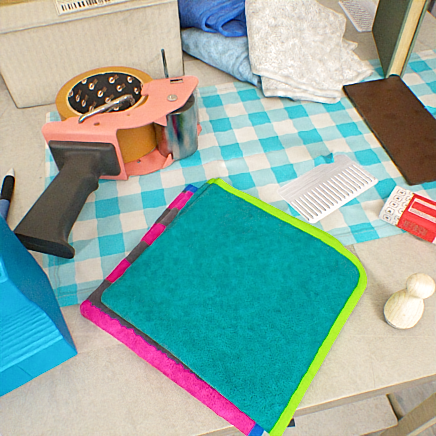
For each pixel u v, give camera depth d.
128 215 0.396
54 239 0.323
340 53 0.518
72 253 0.327
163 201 0.405
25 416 0.293
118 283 0.327
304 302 0.320
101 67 0.449
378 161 0.428
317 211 0.391
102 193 0.413
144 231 0.384
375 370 0.305
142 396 0.299
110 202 0.406
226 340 0.303
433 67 0.523
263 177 0.420
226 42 0.512
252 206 0.374
